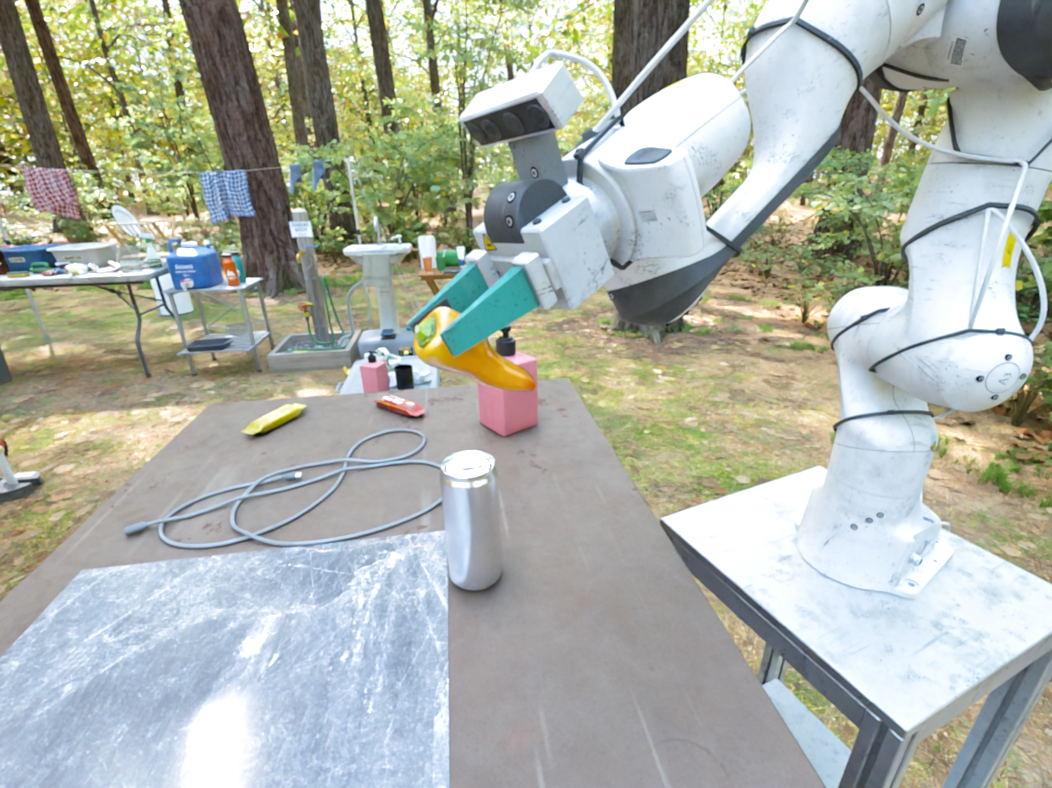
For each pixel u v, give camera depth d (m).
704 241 0.334
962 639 0.624
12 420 3.045
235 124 5.772
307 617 0.517
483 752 0.393
